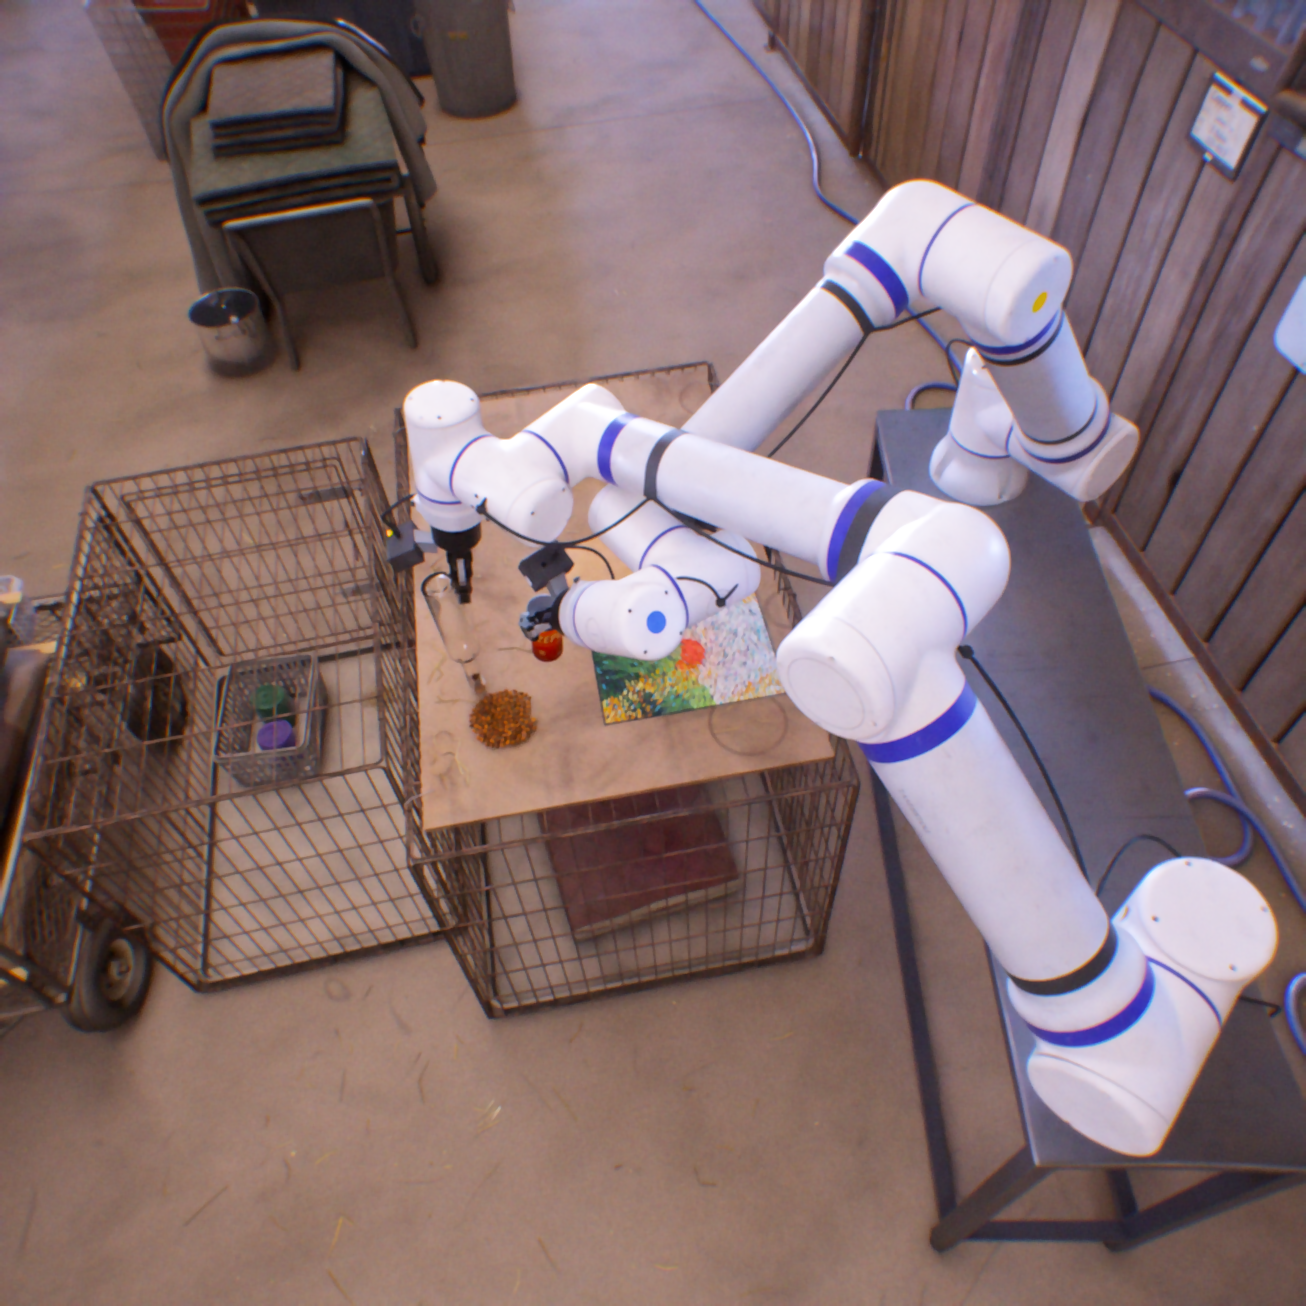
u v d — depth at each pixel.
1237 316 2.333
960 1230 1.734
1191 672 2.737
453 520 1.425
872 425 3.418
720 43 5.373
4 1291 1.977
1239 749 2.583
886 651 0.944
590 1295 1.909
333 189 3.214
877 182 4.409
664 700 1.778
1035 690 1.754
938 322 3.757
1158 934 1.190
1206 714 2.653
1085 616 1.851
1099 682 1.759
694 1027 2.208
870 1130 2.067
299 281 3.473
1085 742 1.685
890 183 4.288
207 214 3.173
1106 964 1.087
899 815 2.506
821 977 2.265
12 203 4.568
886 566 1.001
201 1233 2.002
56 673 1.917
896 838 2.468
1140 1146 1.123
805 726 1.734
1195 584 2.669
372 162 3.176
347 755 2.663
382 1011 2.258
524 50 5.418
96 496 2.278
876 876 2.408
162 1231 2.008
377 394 3.629
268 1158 2.079
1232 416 2.412
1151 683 2.720
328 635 2.797
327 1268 1.954
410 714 1.800
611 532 1.404
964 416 1.936
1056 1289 1.888
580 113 4.931
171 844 2.538
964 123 3.554
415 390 1.334
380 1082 2.164
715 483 1.206
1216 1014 1.166
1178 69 2.482
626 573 1.965
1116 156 2.757
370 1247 1.973
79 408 3.649
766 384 1.379
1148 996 1.101
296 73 3.272
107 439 3.534
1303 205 2.109
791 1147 2.053
